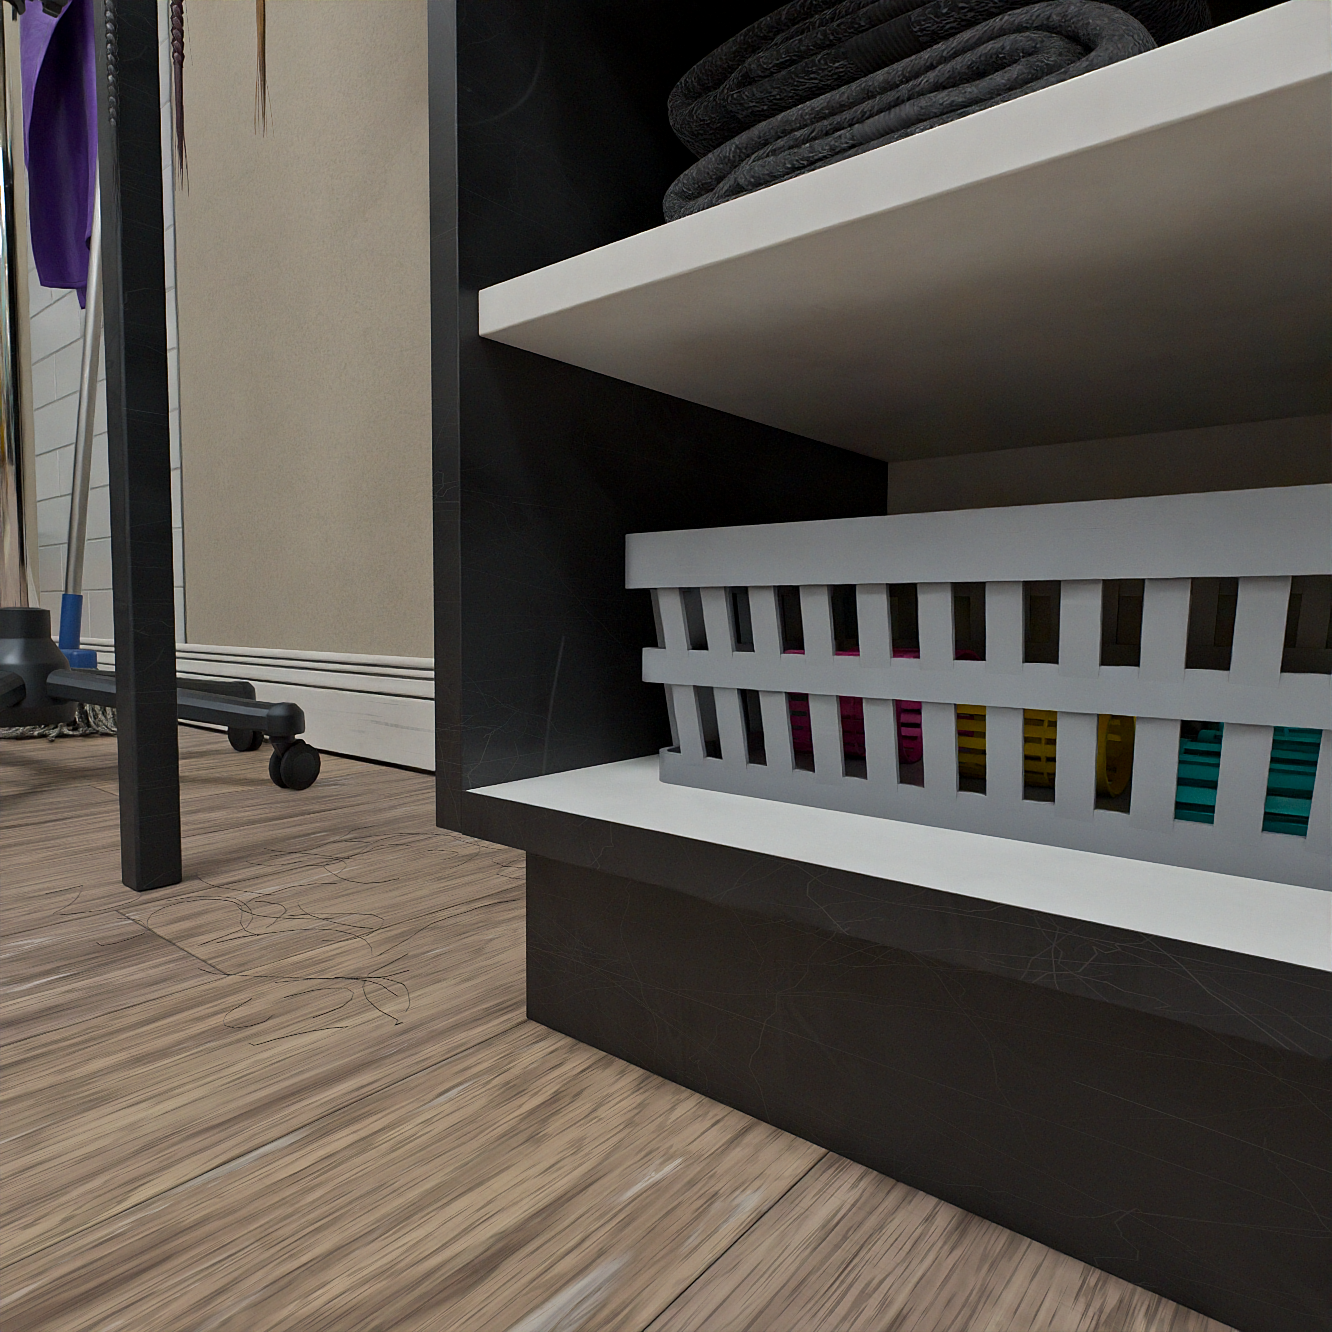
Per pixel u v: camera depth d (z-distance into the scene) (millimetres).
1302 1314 225
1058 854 265
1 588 917
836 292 302
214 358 1367
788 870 259
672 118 395
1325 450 481
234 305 1319
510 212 362
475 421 353
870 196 244
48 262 1546
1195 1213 239
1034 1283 250
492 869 651
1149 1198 246
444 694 360
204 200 1366
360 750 1126
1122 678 255
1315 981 179
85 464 1363
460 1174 298
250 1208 280
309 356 1190
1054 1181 262
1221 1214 235
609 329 343
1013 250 267
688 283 295
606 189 405
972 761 354
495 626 365
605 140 403
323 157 1147
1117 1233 252
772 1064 325
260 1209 280
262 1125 326
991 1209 275
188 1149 311
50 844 715
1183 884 236
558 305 322
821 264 278
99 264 1366
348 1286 248
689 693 358
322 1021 409
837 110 347
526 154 367
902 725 449
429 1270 254
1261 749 236
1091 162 215
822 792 325
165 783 603
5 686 869
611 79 404
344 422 1143
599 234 403
